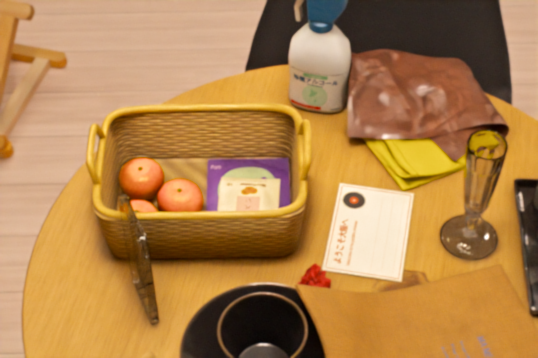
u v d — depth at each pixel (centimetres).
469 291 133.9
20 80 266.2
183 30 278.1
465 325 130.6
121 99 261.3
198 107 142.7
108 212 130.7
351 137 152.4
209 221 131.3
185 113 143.4
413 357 127.3
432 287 134.4
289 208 130.8
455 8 186.8
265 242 135.2
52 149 250.5
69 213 143.6
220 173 146.0
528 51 271.3
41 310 133.2
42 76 265.4
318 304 124.2
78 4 285.6
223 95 158.4
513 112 155.4
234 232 133.3
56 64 267.8
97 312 133.0
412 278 135.8
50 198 240.4
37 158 248.6
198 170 147.6
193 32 277.5
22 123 256.2
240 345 125.4
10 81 266.0
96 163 136.2
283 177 145.7
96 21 280.9
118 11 283.5
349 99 150.7
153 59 270.8
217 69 268.1
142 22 280.4
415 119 152.2
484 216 142.5
